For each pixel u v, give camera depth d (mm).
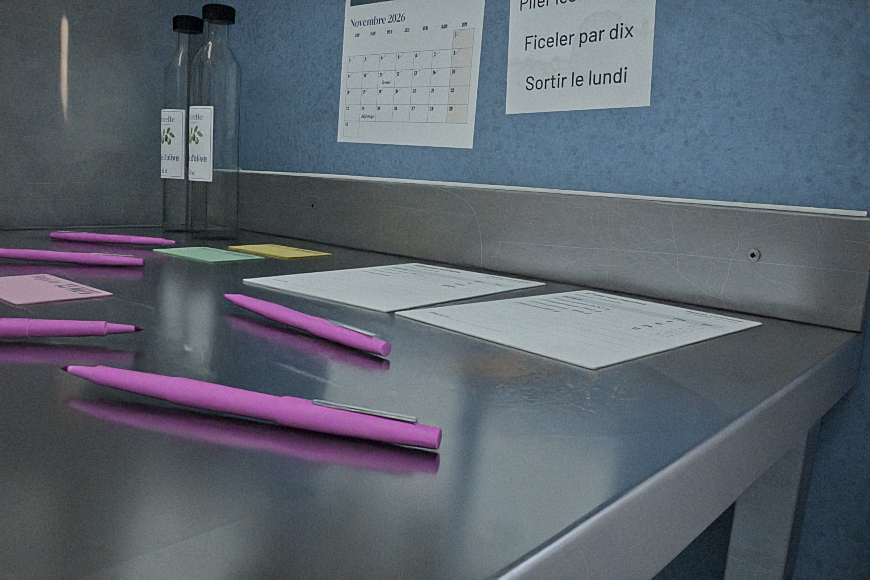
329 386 280
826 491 499
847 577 492
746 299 514
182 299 441
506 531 171
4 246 647
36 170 829
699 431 251
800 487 455
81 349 310
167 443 212
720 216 522
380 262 691
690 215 538
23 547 148
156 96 929
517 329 404
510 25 653
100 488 179
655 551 217
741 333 439
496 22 665
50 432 213
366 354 334
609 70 590
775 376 336
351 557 155
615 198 580
